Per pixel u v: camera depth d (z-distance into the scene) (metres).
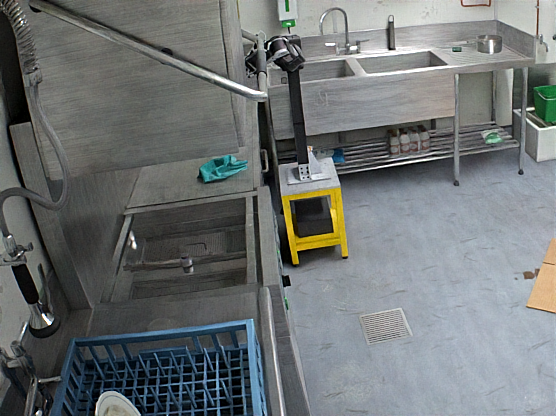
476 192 3.813
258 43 1.812
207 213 1.997
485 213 3.552
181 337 1.194
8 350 0.935
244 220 2.048
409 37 4.017
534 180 3.951
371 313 2.680
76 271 1.311
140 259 1.807
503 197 3.737
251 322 1.236
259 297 1.461
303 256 3.140
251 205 1.958
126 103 1.212
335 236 3.061
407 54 3.945
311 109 3.366
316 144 4.122
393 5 3.915
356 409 2.106
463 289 2.845
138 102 1.222
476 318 2.630
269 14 3.670
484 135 4.041
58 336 1.200
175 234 1.967
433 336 2.521
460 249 3.187
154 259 1.837
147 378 1.133
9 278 1.027
